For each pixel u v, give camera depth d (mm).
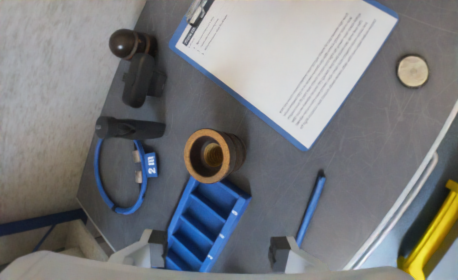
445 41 255
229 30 402
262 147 379
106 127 347
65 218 615
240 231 396
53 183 600
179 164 454
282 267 148
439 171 966
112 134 359
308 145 342
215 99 418
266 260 374
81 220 648
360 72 308
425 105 272
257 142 383
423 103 273
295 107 351
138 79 417
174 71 461
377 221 299
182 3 455
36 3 364
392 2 286
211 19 419
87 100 568
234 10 397
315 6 334
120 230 542
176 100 458
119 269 104
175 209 460
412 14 274
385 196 295
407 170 283
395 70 288
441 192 958
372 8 296
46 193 594
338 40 321
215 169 339
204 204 400
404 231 1035
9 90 403
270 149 373
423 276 859
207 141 343
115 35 422
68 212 640
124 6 511
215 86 418
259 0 376
